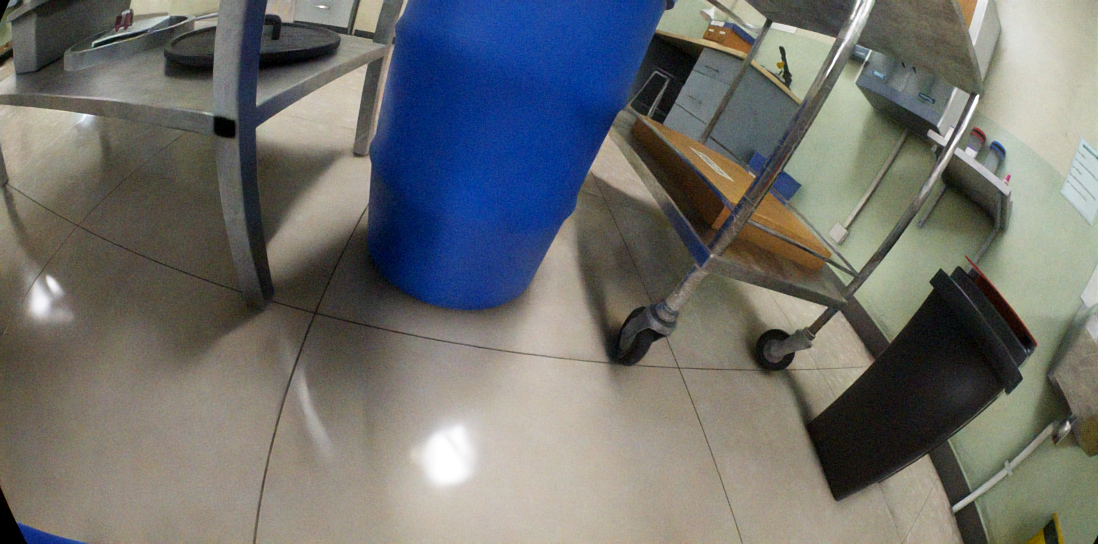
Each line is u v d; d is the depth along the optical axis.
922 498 0.484
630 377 0.535
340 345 0.373
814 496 0.438
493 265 0.447
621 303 0.679
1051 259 0.323
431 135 0.330
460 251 0.414
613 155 1.481
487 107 0.310
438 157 0.342
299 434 0.268
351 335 0.392
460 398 0.396
